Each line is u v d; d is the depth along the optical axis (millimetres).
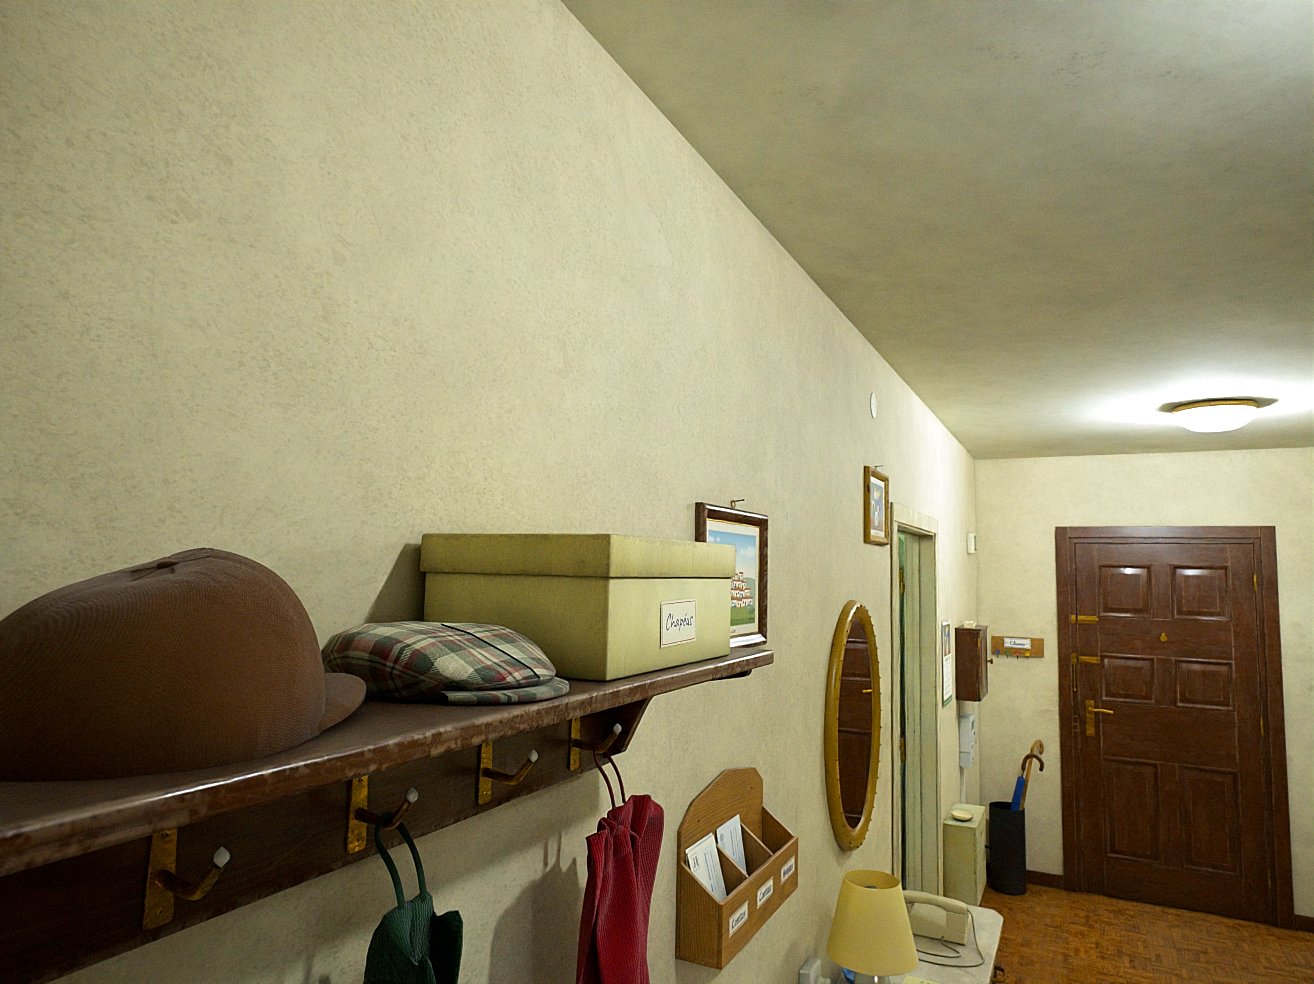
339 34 778
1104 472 5106
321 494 747
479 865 928
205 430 649
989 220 1780
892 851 2881
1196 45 1183
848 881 2032
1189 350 2750
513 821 985
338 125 774
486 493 955
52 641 398
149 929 581
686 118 1404
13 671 390
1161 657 4883
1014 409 3784
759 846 1576
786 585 1916
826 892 2148
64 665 389
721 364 1596
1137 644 4943
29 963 515
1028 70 1250
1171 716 4833
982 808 4142
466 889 908
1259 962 4089
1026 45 1191
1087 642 5061
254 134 694
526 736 978
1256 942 4316
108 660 393
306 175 740
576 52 1152
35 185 546
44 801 341
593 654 738
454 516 905
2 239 529
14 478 532
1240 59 1212
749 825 1649
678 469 1414
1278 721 4594
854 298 2304
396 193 838
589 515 1154
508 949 971
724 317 1616
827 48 1208
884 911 1901
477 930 922
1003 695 5242
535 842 1023
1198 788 4743
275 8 715
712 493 1542
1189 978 3909
